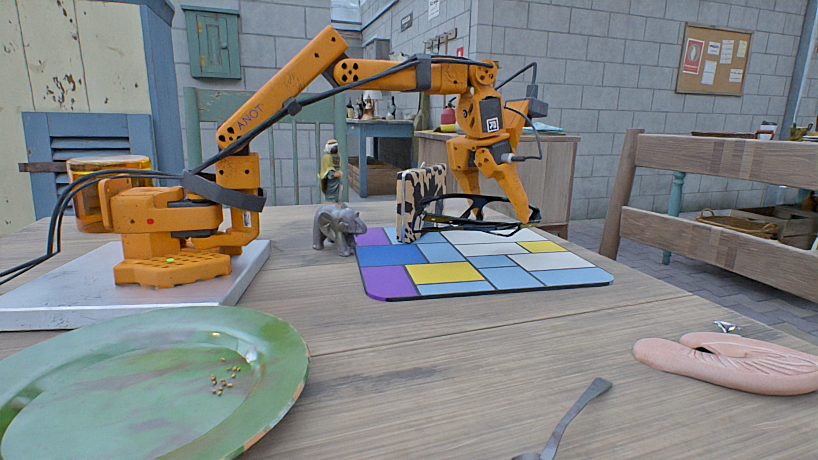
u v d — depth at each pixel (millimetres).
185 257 369
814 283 484
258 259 430
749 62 4219
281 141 2923
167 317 298
